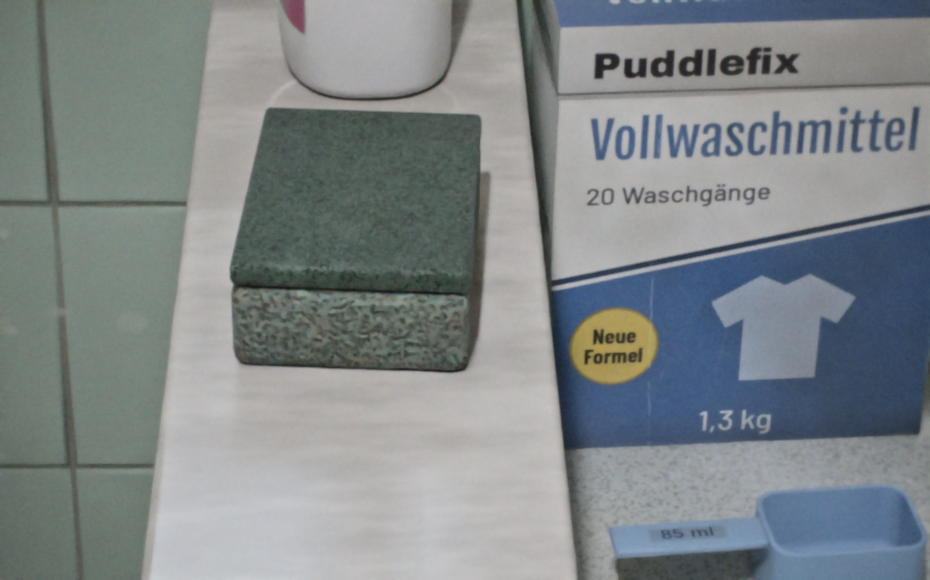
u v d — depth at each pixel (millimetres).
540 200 1130
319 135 788
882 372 1147
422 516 683
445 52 887
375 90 876
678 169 1086
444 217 748
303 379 737
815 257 1114
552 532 678
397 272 723
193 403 726
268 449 707
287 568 663
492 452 708
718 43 1058
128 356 1336
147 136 1273
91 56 1250
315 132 790
